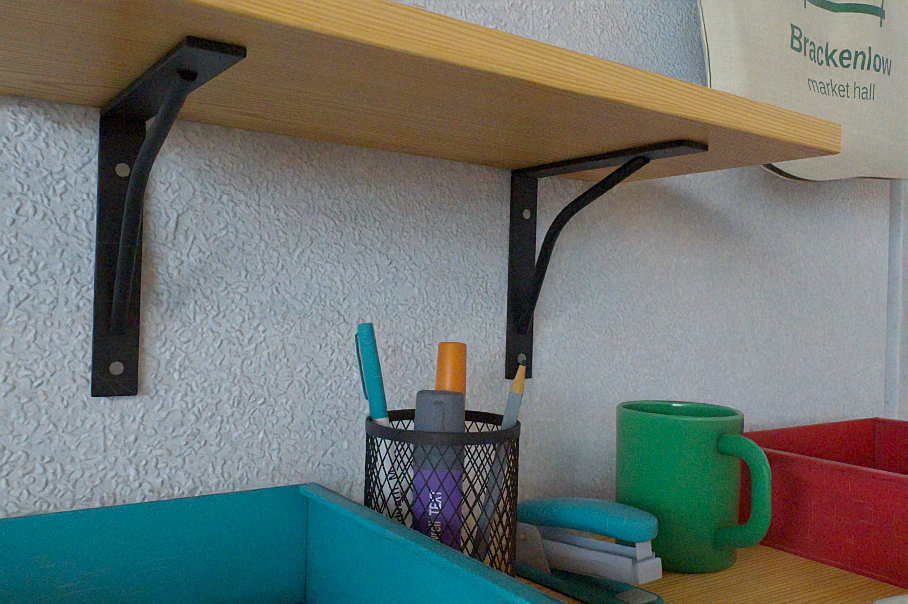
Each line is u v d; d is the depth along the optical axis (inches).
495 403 21.52
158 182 16.43
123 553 14.25
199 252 16.93
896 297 32.84
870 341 32.46
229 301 17.32
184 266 16.76
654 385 25.11
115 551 14.18
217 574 15.23
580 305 23.25
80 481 15.67
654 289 25.04
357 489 19.17
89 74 13.23
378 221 19.39
